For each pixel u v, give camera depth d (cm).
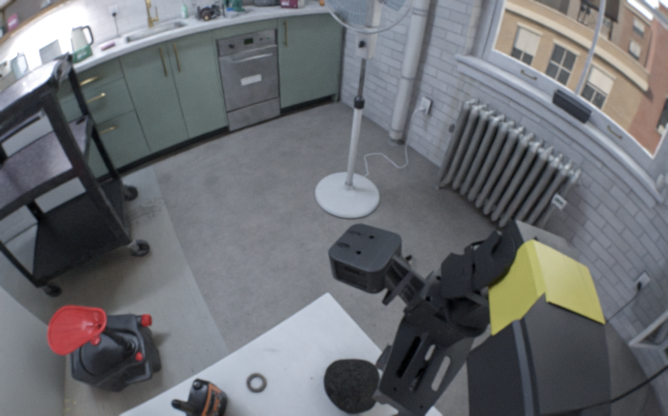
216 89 191.8
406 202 179.4
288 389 43.7
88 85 133.8
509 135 126.8
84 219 136.3
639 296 94.0
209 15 159.2
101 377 85.3
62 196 162.3
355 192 176.4
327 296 56.0
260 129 231.6
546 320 8.8
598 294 122.7
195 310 127.1
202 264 144.5
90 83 134.0
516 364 8.0
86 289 127.9
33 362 75.1
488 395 8.7
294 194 181.0
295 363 46.9
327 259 149.6
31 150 104.9
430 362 21.1
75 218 136.5
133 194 172.4
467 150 154.5
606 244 112.3
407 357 21.1
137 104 163.2
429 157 210.1
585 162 111.6
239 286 137.2
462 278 16.9
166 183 185.7
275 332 50.6
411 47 164.3
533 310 9.1
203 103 192.9
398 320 127.5
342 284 140.0
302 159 205.1
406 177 195.8
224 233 158.7
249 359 46.9
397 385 18.2
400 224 167.0
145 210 168.4
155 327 119.2
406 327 21.3
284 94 228.7
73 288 127.0
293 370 46.0
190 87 179.1
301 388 43.9
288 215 169.2
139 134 177.2
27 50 117.3
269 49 194.8
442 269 20.0
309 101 258.0
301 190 183.6
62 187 158.9
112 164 149.1
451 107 174.1
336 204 171.5
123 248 148.0
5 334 62.6
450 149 163.6
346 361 42.1
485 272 14.6
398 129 210.9
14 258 91.0
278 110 237.1
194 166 198.2
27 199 84.2
